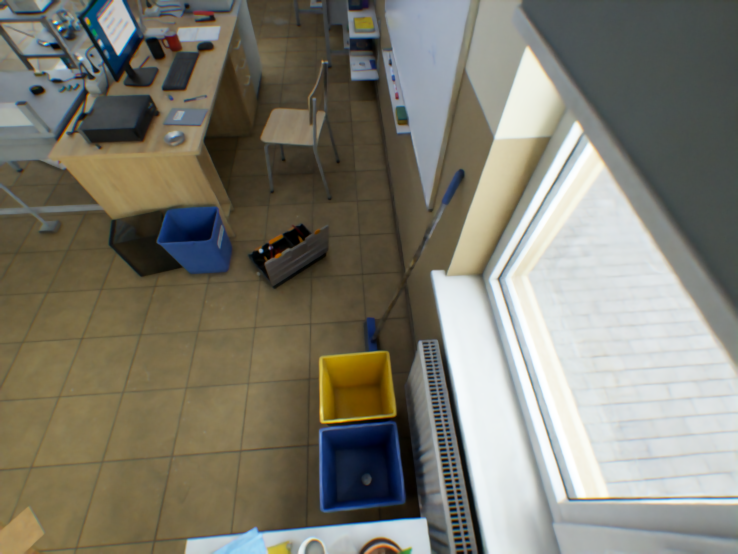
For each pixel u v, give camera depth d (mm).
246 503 1623
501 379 1044
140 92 2130
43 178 2775
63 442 1755
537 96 695
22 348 2018
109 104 1910
